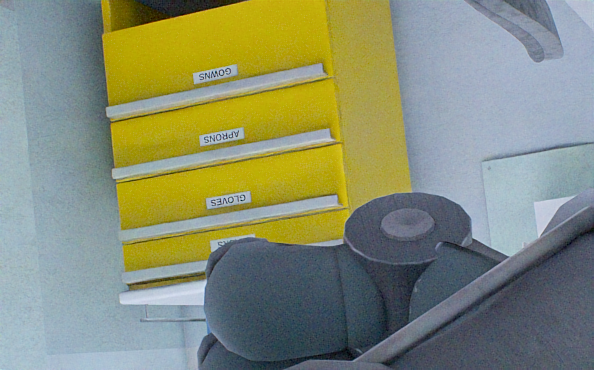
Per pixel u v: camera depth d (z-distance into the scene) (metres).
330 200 2.827
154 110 3.027
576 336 0.114
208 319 0.166
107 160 3.345
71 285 3.111
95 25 3.383
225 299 0.163
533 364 0.112
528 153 3.278
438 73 3.373
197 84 2.994
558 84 3.260
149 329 3.422
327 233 2.860
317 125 2.882
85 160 3.247
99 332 3.196
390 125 3.187
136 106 3.011
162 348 3.471
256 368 0.176
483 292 0.118
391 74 3.251
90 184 3.253
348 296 0.162
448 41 3.368
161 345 3.468
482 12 1.491
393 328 0.166
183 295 2.972
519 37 1.603
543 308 0.115
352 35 3.020
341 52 2.935
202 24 2.997
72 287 3.114
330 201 2.827
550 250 0.121
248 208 2.931
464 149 3.338
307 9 2.906
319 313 0.162
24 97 3.039
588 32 3.240
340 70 2.912
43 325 2.890
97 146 3.309
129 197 3.042
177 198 2.997
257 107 2.937
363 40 3.088
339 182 2.856
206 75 2.985
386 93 3.193
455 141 3.347
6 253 2.801
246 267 0.163
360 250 0.163
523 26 1.561
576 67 3.246
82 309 3.140
